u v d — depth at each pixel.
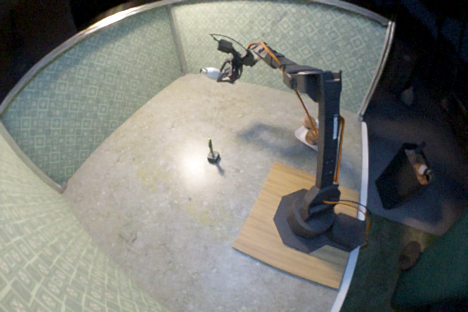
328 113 0.295
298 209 0.452
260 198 0.569
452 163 1.161
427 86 2.673
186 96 1.011
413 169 0.787
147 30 0.790
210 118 0.860
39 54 1.170
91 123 0.735
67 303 0.126
